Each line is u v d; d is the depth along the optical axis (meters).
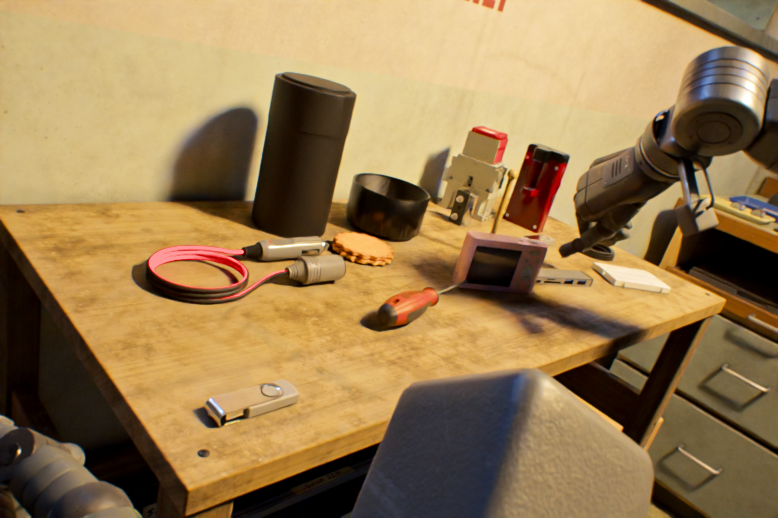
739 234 1.388
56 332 0.643
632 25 1.084
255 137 0.692
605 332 0.625
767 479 1.401
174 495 0.321
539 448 0.057
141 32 0.564
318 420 0.384
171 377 0.386
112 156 0.598
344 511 0.931
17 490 0.180
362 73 0.748
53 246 0.501
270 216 0.633
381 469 0.068
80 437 0.723
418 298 0.526
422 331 0.527
